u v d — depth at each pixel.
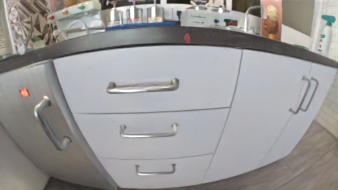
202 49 0.265
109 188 0.543
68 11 0.533
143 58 0.265
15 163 0.311
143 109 0.329
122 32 0.229
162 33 0.239
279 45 0.261
